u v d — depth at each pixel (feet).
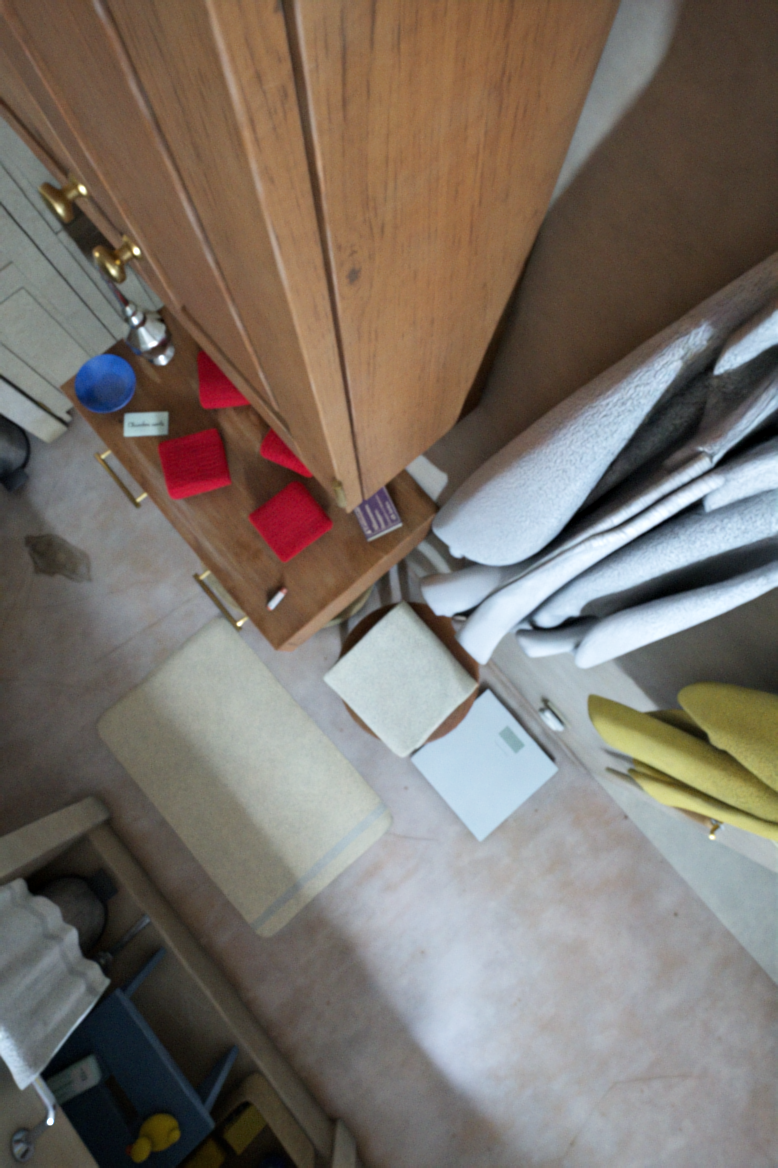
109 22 0.690
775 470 0.780
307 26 0.512
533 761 5.829
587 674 3.347
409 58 0.617
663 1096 5.502
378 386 1.269
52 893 5.008
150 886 5.681
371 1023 5.595
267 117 0.557
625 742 2.327
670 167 0.896
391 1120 5.486
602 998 5.613
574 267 1.203
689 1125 5.471
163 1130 4.387
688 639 1.969
